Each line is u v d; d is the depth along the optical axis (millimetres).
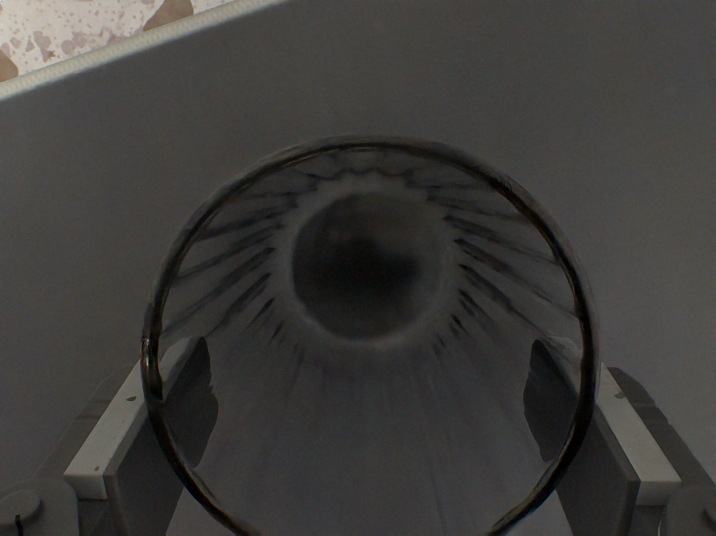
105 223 180
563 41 171
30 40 173
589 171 176
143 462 81
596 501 80
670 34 171
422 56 172
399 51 172
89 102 175
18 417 188
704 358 184
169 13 172
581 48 171
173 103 174
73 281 182
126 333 184
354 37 171
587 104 174
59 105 175
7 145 176
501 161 176
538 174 177
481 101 174
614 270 181
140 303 183
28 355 186
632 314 182
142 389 88
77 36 173
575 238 179
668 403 186
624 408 83
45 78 174
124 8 171
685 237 179
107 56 173
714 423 187
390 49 172
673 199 177
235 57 172
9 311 184
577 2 170
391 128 175
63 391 187
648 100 173
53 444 190
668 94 173
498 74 173
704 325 183
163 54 172
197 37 172
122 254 181
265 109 174
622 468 72
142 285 182
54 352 185
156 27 171
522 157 176
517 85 173
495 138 175
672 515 64
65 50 173
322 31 171
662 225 178
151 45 172
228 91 174
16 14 172
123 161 177
